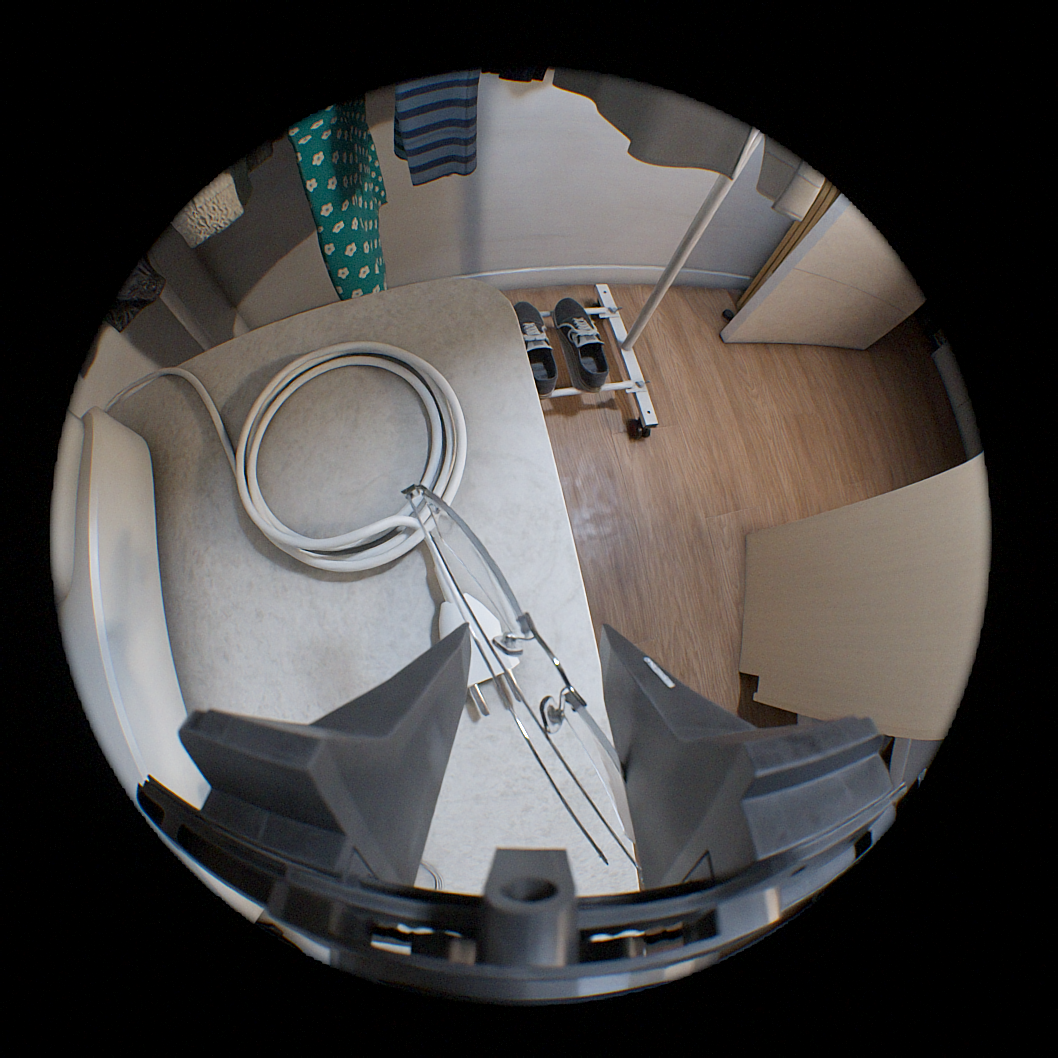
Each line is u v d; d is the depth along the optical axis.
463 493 0.239
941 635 0.367
